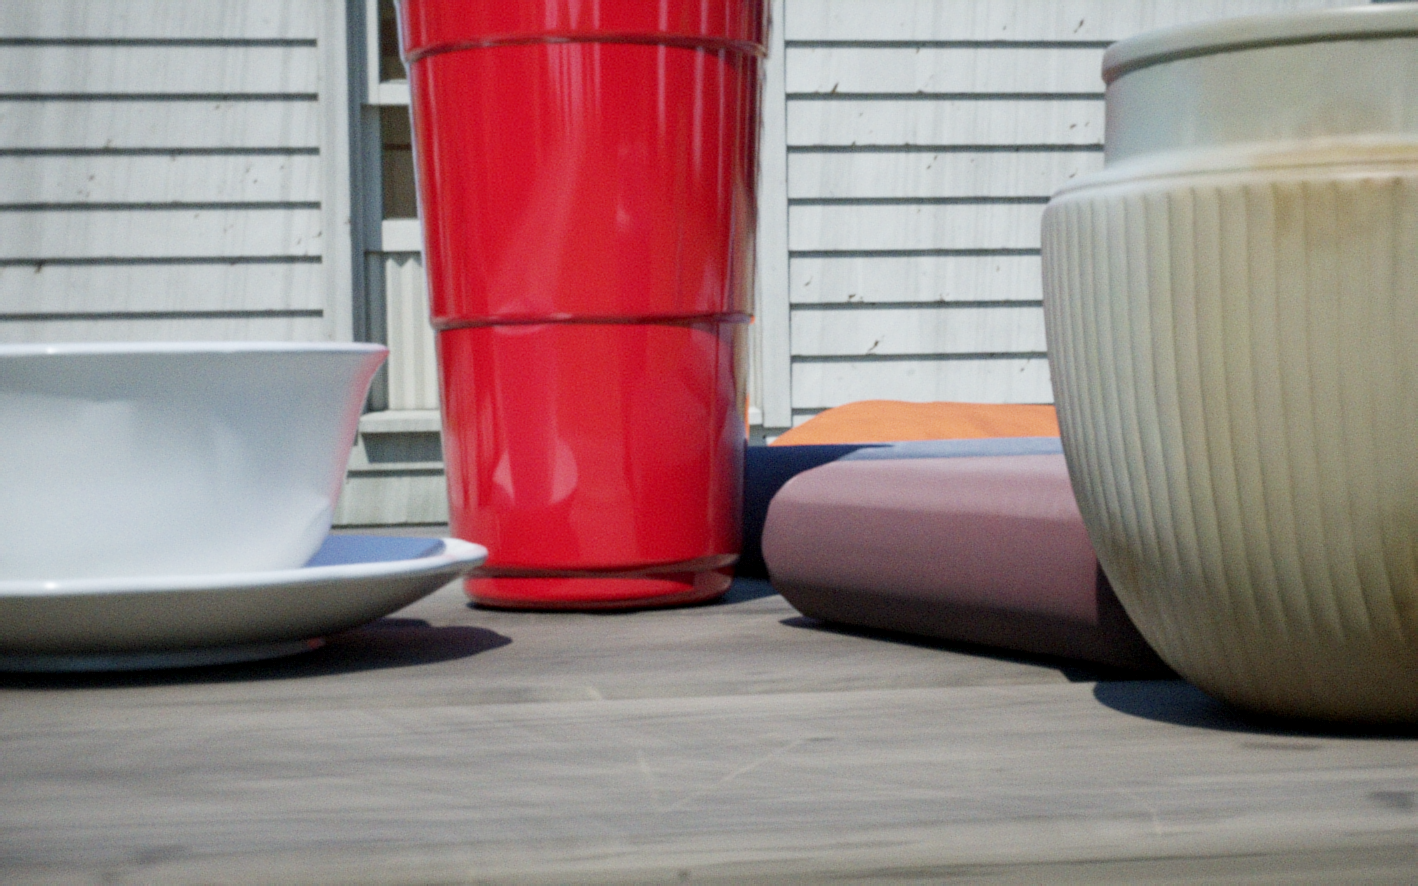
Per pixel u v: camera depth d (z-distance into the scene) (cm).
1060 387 37.8
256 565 49.0
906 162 543.8
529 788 32.9
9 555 47.3
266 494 48.5
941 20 544.1
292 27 523.1
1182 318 34.8
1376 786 31.7
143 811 31.6
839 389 542.0
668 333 58.8
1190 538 35.5
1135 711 39.5
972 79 545.2
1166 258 35.0
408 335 541.8
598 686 44.3
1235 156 34.6
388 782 33.6
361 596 47.5
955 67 544.9
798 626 55.0
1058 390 38.0
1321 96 34.6
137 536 47.2
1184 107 35.9
